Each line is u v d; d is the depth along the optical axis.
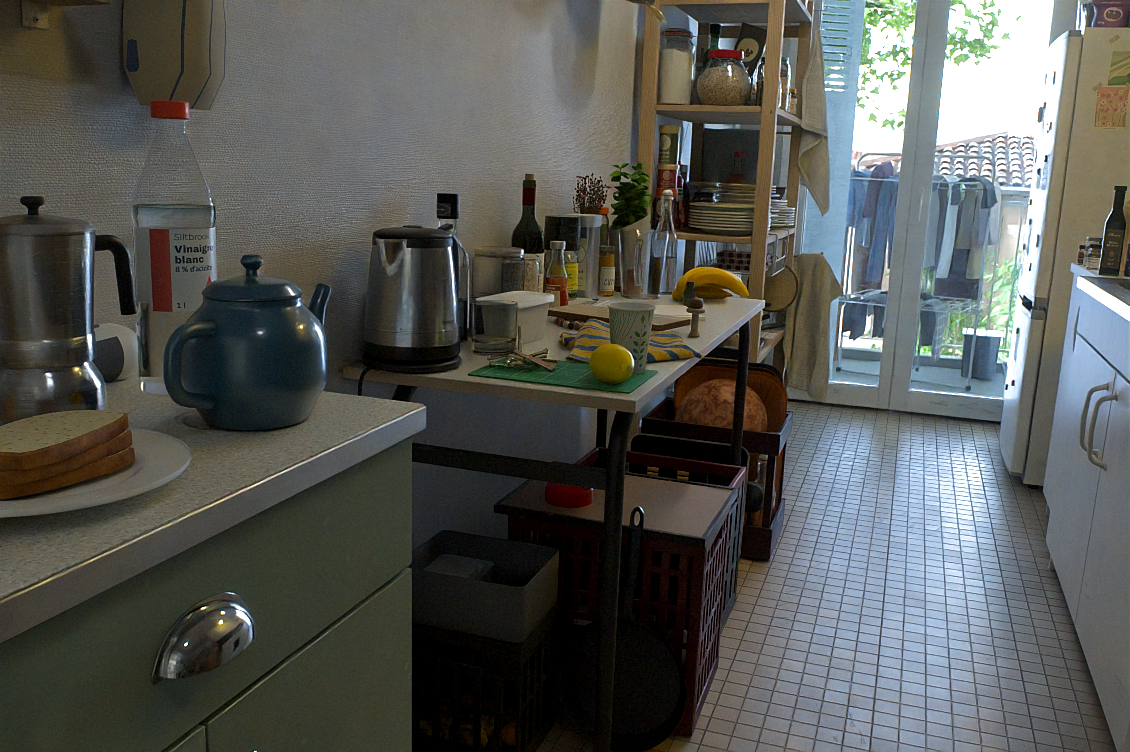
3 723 0.533
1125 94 3.205
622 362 1.494
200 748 0.700
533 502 1.985
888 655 2.282
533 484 2.097
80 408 0.792
